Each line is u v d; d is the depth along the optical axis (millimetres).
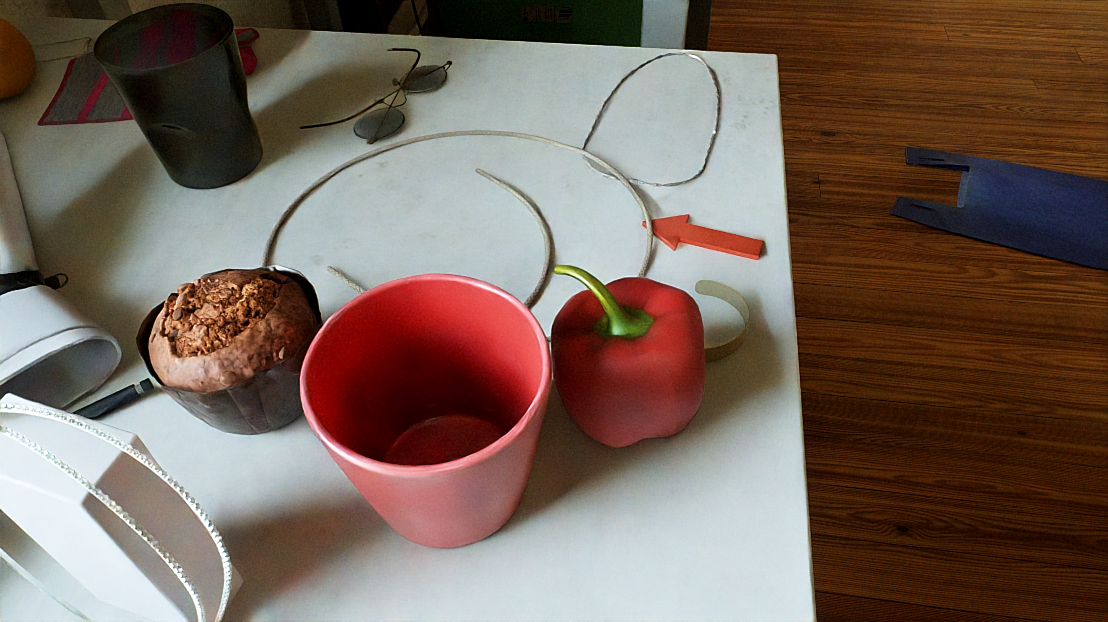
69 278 519
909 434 1312
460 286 373
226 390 380
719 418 430
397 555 382
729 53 684
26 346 424
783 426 426
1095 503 1219
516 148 600
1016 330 1456
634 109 631
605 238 530
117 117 641
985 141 1841
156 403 448
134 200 571
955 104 1945
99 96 664
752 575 371
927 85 2005
